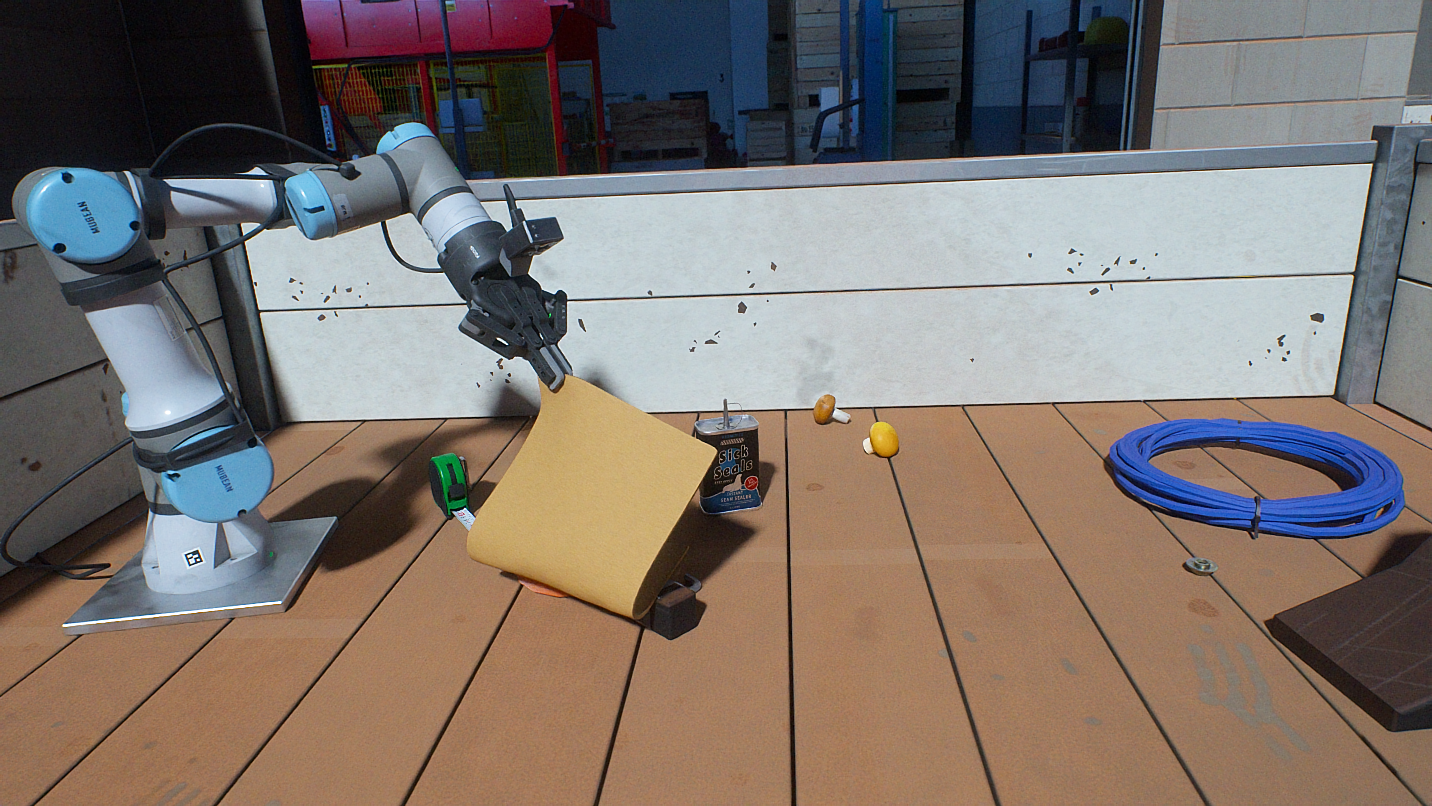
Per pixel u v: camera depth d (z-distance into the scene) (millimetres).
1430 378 1225
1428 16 7900
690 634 837
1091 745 668
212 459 807
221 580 938
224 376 1413
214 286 1394
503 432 1409
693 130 11272
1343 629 743
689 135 11294
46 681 813
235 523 951
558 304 917
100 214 722
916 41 8721
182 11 3098
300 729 730
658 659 801
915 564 943
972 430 1319
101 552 1064
